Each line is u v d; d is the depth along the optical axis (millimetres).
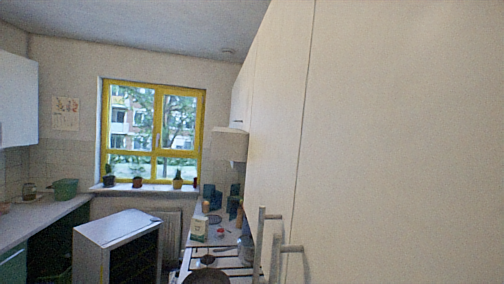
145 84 2264
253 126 725
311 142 275
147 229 1679
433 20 126
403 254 134
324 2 268
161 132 2338
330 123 233
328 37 251
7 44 1768
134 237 1585
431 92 124
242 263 1305
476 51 104
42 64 1997
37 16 1572
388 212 148
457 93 111
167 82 2220
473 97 103
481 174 98
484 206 96
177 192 2230
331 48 242
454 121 111
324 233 228
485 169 97
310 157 275
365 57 184
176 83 2238
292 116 353
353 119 194
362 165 177
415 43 137
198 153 2416
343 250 194
